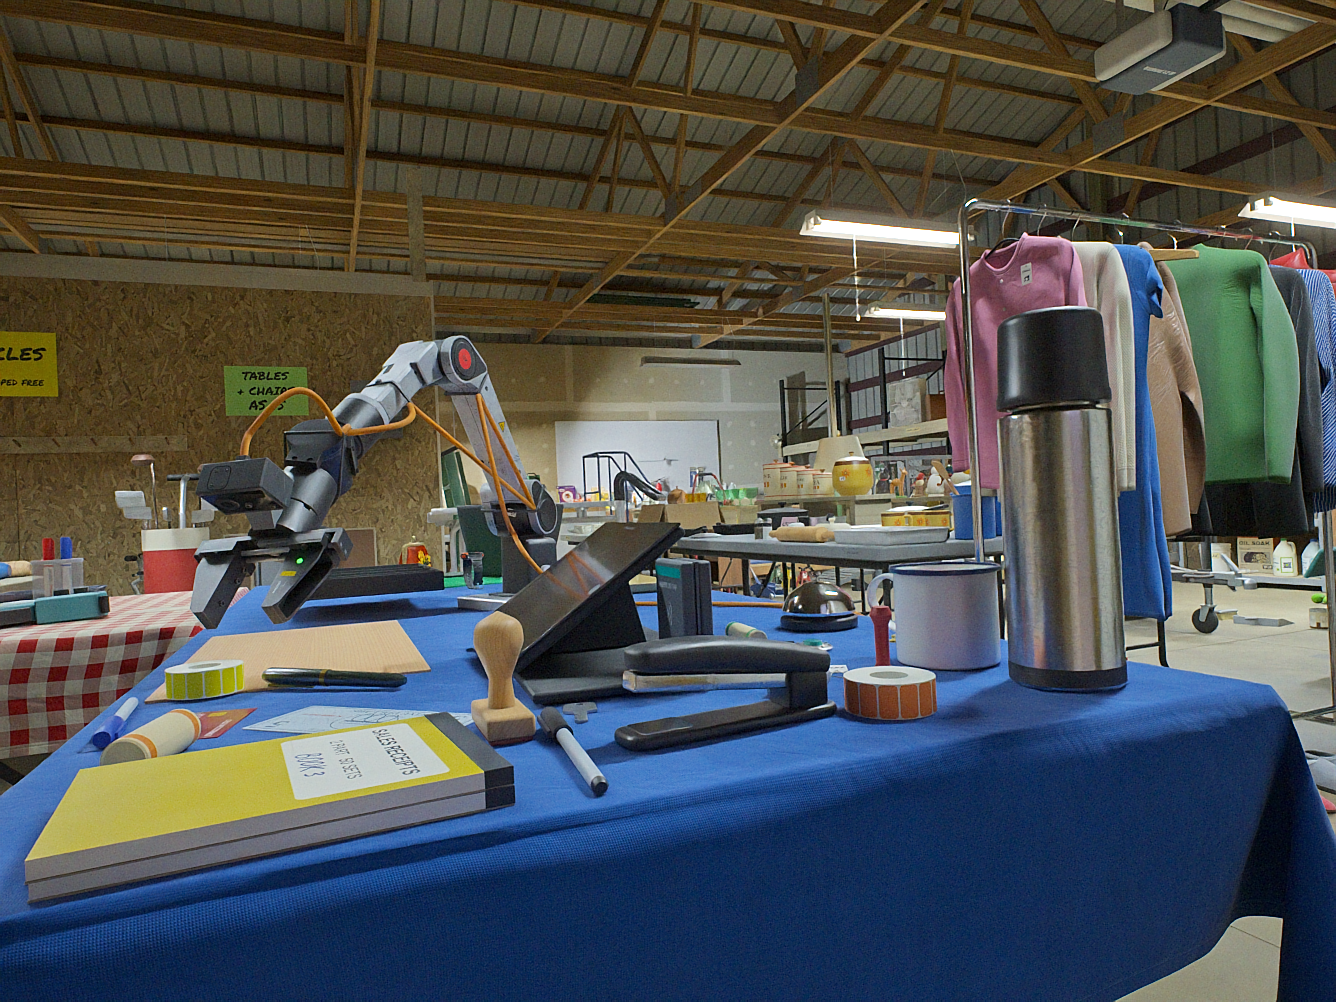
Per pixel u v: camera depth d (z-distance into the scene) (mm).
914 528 2696
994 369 2217
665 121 8194
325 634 1033
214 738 552
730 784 412
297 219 6366
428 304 5444
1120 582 571
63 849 320
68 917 308
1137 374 2112
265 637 1032
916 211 7522
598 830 380
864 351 12591
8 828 398
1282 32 4611
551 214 6490
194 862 339
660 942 381
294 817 354
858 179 9542
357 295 5282
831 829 419
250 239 7047
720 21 7189
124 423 4794
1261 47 7217
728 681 508
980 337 2257
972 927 452
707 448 12122
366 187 8383
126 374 4804
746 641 510
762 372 12518
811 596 887
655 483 11806
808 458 12778
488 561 1882
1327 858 524
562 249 7711
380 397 976
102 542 4740
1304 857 527
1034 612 574
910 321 11193
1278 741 554
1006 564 599
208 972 315
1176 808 508
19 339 4618
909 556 2446
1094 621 558
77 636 1206
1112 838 487
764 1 3903
